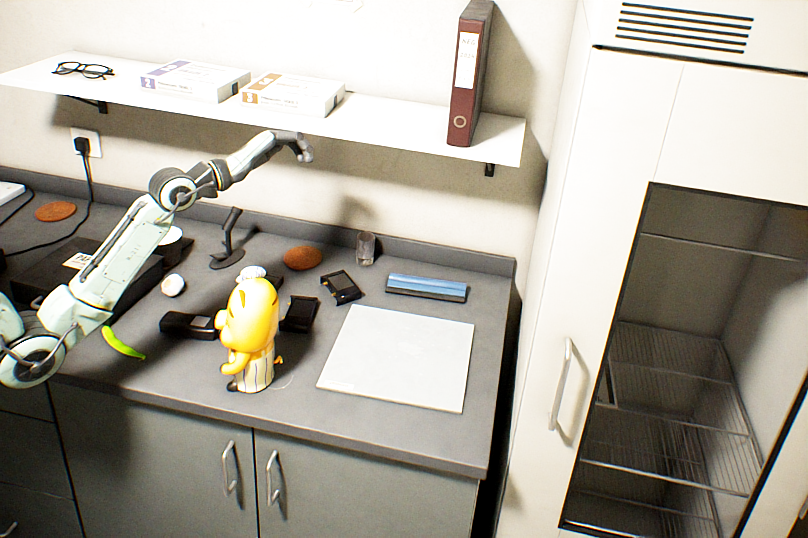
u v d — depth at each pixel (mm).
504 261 1591
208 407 1149
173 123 1625
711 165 866
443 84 1442
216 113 1307
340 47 1452
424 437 1128
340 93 1410
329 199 1632
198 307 1394
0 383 939
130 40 1547
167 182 1050
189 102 1334
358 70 1467
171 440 1243
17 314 931
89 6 1530
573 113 934
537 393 1093
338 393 1204
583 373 1056
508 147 1269
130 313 1355
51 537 1477
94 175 1745
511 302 1659
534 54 1374
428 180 1553
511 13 1347
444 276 1588
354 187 1602
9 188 1739
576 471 1151
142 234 1046
